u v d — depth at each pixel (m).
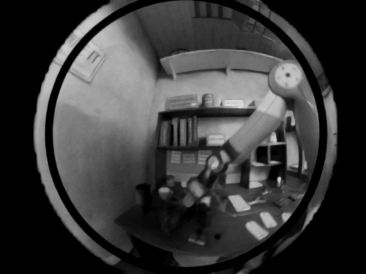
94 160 0.324
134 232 0.166
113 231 0.248
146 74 0.818
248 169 0.518
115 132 0.499
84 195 0.199
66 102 0.153
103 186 0.343
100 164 0.360
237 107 0.563
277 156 0.503
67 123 0.175
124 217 0.228
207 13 0.362
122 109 0.557
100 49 0.231
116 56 0.388
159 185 0.626
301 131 0.064
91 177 0.281
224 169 0.224
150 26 0.527
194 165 0.741
